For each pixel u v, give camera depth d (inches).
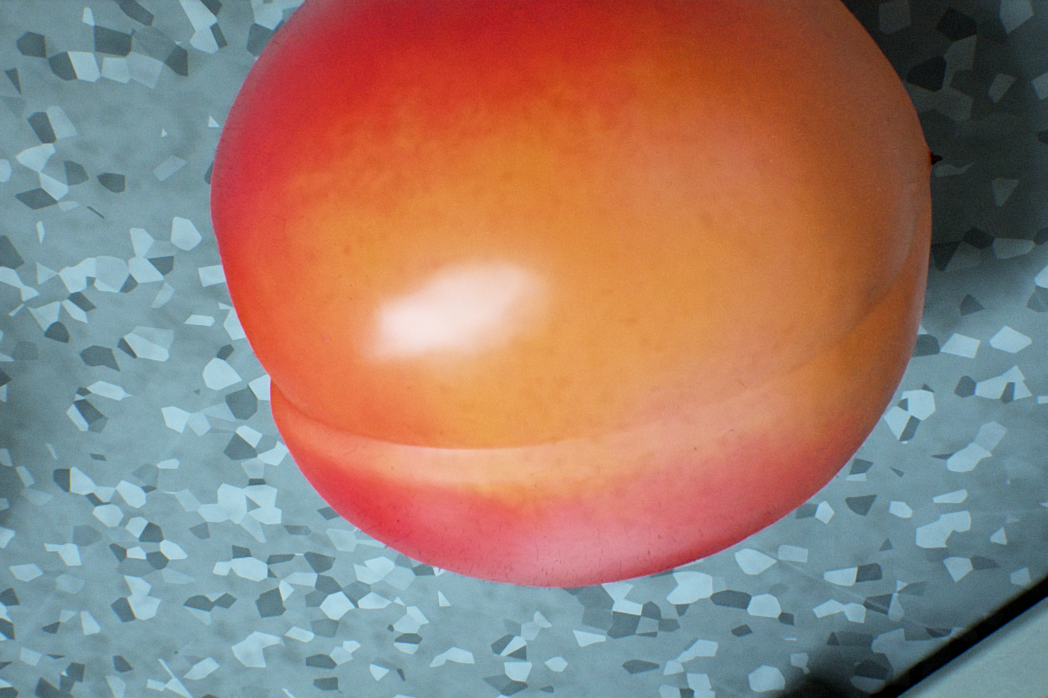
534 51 4.65
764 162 4.62
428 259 4.59
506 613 7.44
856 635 7.29
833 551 7.08
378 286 4.64
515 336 4.57
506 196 4.55
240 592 7.55
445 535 4.93
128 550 7.49
